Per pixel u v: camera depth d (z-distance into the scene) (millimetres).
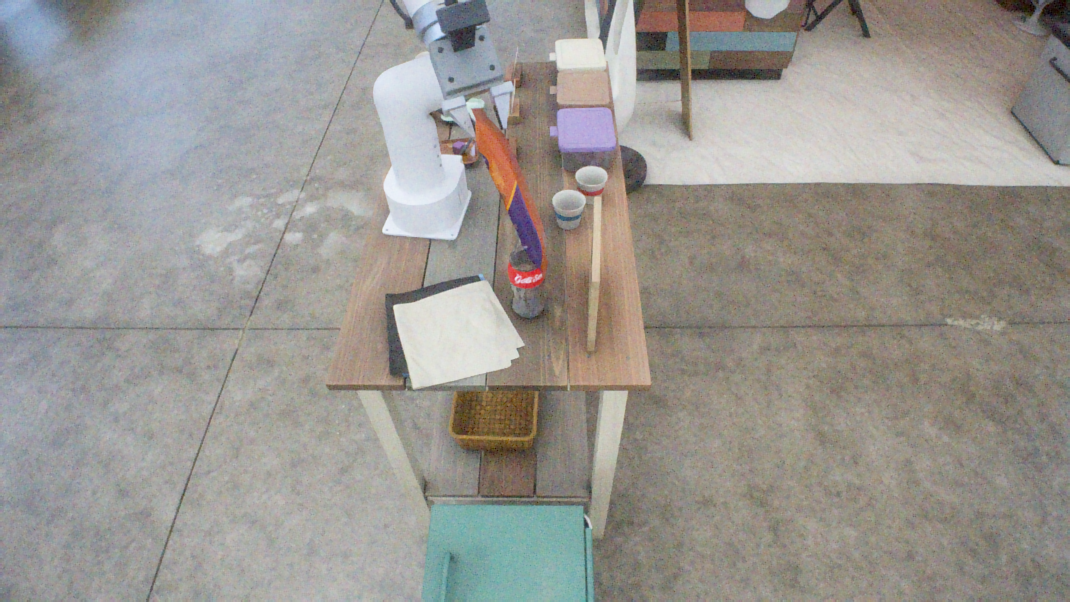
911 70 2741
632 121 2513
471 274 996
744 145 2378
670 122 2500
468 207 1107
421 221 1027
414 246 1044
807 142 2378
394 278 996
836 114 2505
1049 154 2285
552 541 947
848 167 2270
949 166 2262
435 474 1252
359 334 922
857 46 2898
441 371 863
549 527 962
